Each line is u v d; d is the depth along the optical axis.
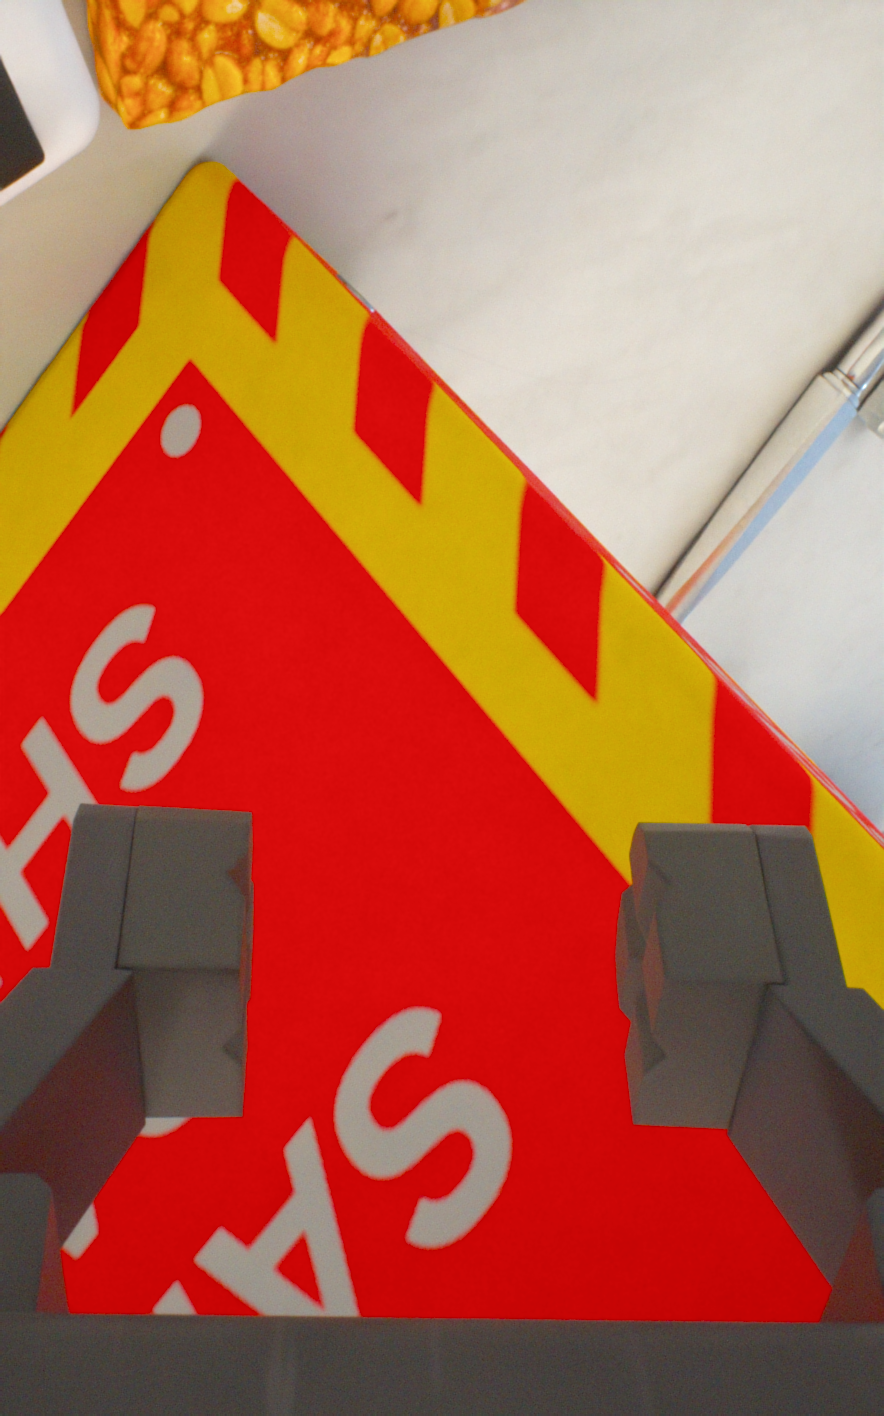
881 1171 0.126
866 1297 0.118
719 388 0.451
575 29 0.349
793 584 0.535
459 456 0.264
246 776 0.270
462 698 0.253
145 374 0.304
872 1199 0.119
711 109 0.387
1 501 0.315
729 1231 0.213
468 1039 0.238
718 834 0.143
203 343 0.299
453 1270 0.231
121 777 0.283
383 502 0.270
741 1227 0.212
